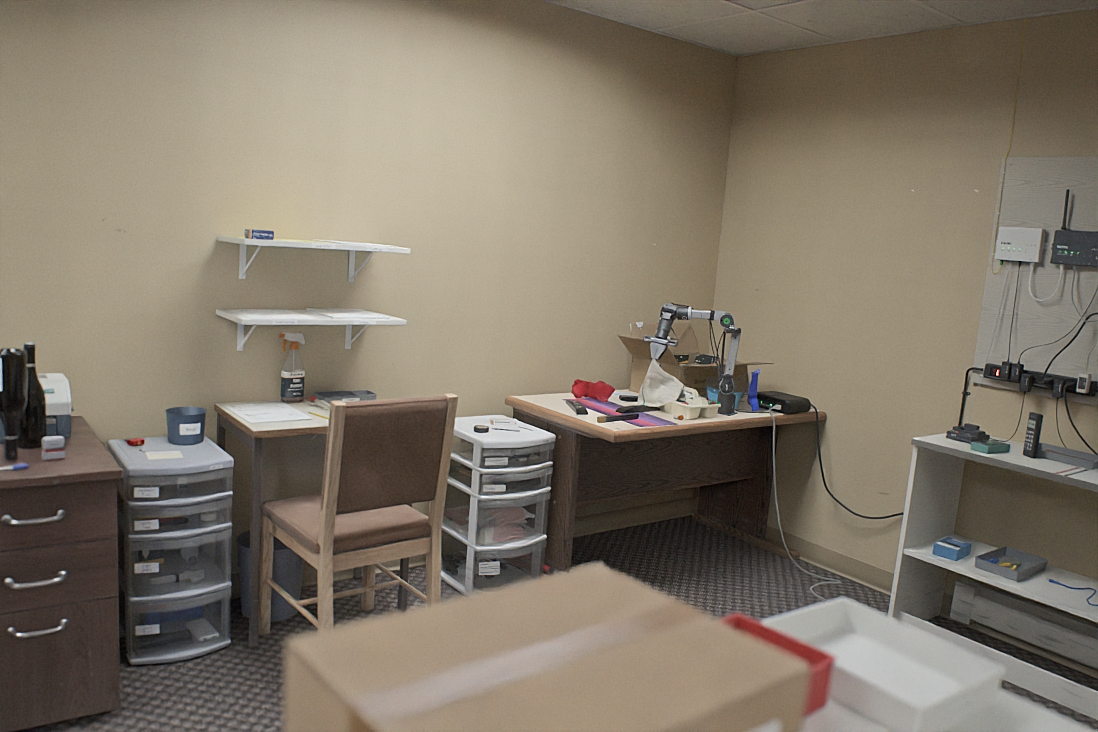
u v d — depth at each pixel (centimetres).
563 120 379.0
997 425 337.5
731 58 435.3
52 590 222.4
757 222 431.4
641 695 85.3
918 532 334.3
